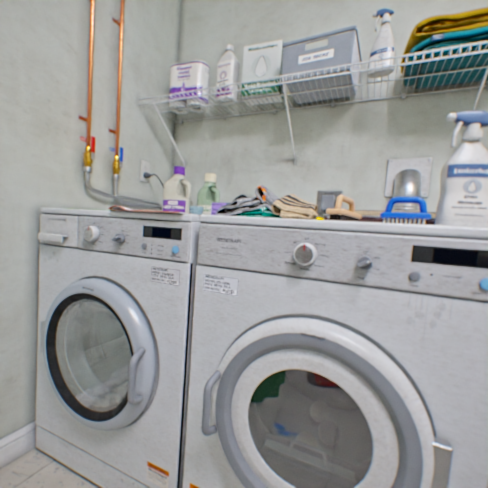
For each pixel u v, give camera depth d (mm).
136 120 1485
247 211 770
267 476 677
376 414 573
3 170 978
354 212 740
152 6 1512
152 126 1592
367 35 1301
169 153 1742
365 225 603
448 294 545
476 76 1075
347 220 676
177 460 840
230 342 750
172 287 823
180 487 870
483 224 577
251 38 1534
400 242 576
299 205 744
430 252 554
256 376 680
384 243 588
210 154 1664
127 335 837
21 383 1095
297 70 1175
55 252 1038
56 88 1110
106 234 921
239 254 726
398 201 639
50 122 1101
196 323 793
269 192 798
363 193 1331
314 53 1137
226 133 1616
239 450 707
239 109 1513
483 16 934
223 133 1624
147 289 862
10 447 1068
